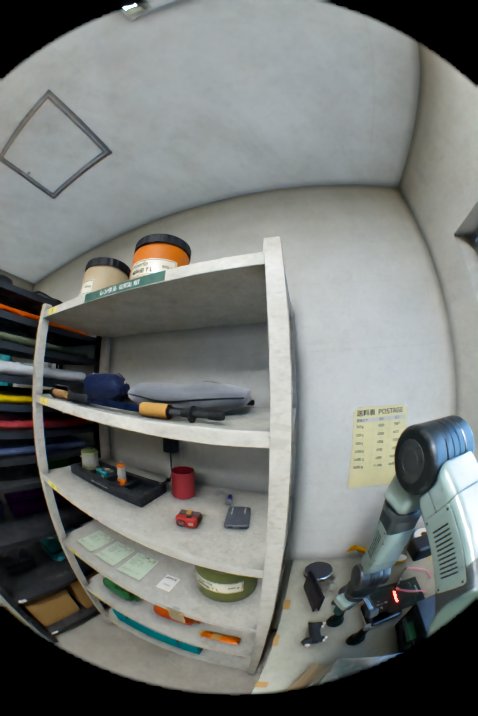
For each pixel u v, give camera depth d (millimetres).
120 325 774
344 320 706
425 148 357
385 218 710
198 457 767
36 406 558
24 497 497
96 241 1188
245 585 367
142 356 925
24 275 1367
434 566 64
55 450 667
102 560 425
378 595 221
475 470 108
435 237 551
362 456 598
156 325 788
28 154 380
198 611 281
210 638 243
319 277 759
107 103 338
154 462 816
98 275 702
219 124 539
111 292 495
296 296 772
